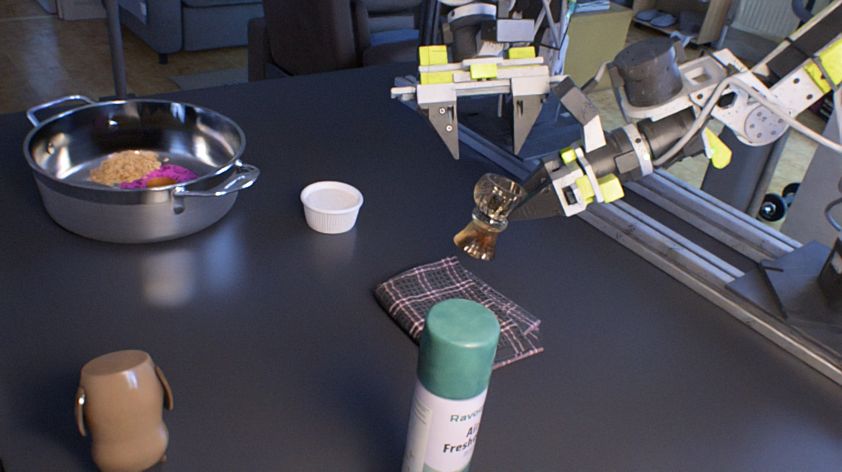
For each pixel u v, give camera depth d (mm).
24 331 749
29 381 693
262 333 791
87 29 3939
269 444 664
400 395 737
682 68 776
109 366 585
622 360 827
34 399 675
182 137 1078
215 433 668
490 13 800
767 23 4784
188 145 1082
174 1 3467
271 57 2838
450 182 1145
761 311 893
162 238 900
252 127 1226
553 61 1169
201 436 663
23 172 1014
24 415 658
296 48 2572
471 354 507
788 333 879
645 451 713
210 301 826
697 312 925
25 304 784
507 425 720
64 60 3532
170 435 659
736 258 1052
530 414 737
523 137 819
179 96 1298
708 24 4966
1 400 670
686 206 1129
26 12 4051
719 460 715
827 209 944
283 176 1095
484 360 517
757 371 839
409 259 948
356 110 1342
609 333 866
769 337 893
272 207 1016
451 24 807
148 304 809
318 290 868
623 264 1001
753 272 936
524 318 843
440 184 1135
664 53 710
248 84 1384
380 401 727
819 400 809
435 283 868
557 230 1058
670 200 1149
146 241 895
